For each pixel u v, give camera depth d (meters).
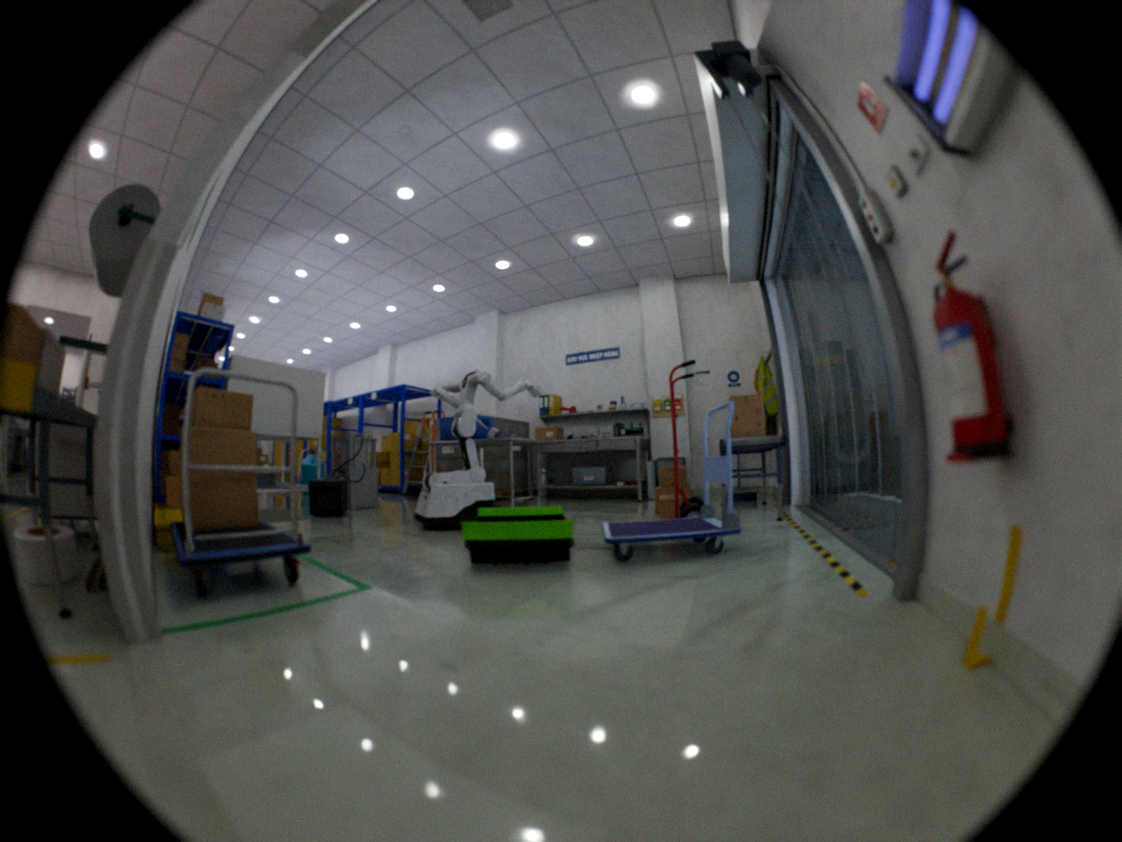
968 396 0.404
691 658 0.739
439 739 0.436
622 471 4.977
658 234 3.745
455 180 2.674
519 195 3.016
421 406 6.744
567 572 1.565
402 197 2.766
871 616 0.703
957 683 0.273
